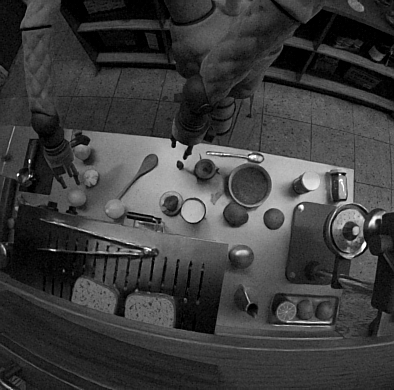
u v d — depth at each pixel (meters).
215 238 0.804
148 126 1.832
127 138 0.868
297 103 1.837
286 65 1.764
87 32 1.570
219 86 0.405
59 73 1.957
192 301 0.468
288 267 0.761
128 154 0.858
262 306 0.762
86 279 0.466
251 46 0.325
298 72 1.686
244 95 0.886
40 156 0.863
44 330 0.190
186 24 0.710
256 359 0.222
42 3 0.359
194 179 0.837
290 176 0.831
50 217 0.502
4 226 0.789
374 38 1.380
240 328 0.741
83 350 0.184
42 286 0.477
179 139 0.583
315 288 0.765
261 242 0.798
